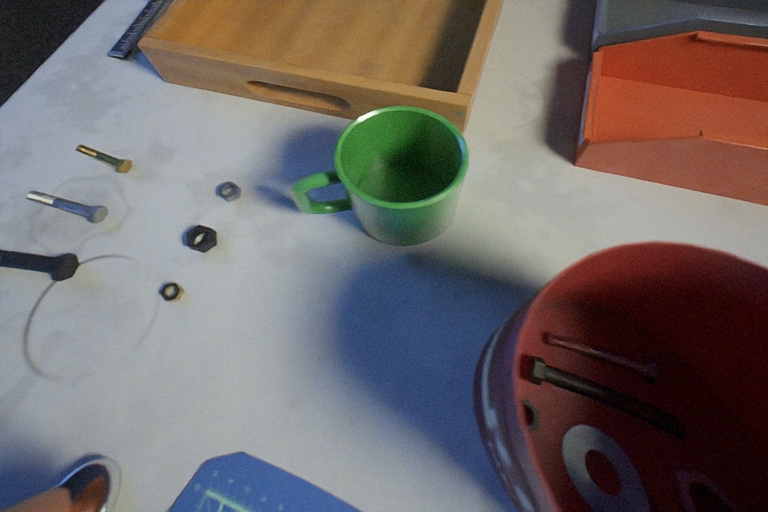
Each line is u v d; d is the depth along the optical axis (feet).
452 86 1.500
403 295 1.160
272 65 1.368
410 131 1.201
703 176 1.195
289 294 1.181
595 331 1.070
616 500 0.928
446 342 1.090
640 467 0.951
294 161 1.408
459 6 1.715
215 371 1.090
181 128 1.512
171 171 1.419
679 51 1.329
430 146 1.223
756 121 1.360
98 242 1.301
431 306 1.140
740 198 1.231
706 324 0.878
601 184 1.294
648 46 1.346
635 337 1.059
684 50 1.321
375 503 0.948
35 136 1.536
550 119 1.430
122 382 1.093
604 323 1.078
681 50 1.324
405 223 1.060
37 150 1.502
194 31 1.646
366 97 1.338
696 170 1.182
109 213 1.351
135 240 1.296
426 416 1.010
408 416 1.012
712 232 1.195
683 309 0.890
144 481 0.999
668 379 1.016
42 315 1.196
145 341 1.139
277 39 1.684
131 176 1.419
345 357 1.087
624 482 0.937
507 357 0.678
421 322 1.120
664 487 0.941
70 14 5.516
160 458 1.013
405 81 1.526
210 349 1.118
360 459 0.979
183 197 1.364
